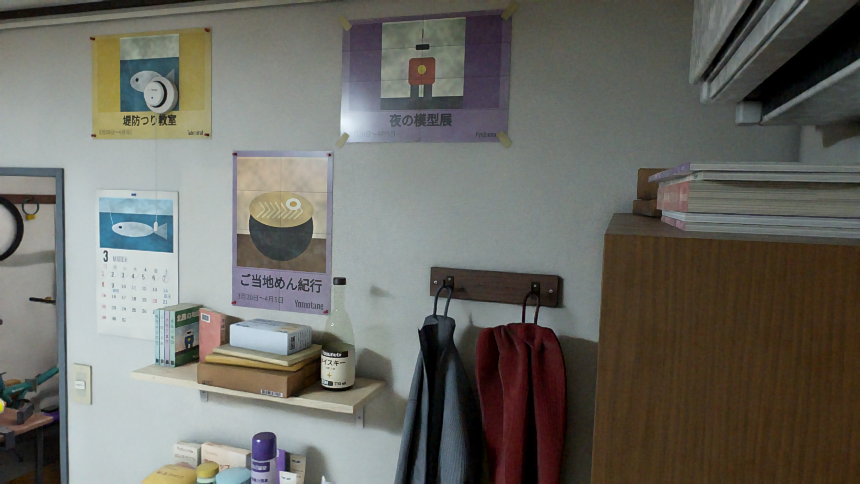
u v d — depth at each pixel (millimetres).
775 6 515
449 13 1318
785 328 340
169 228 1602
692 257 354
